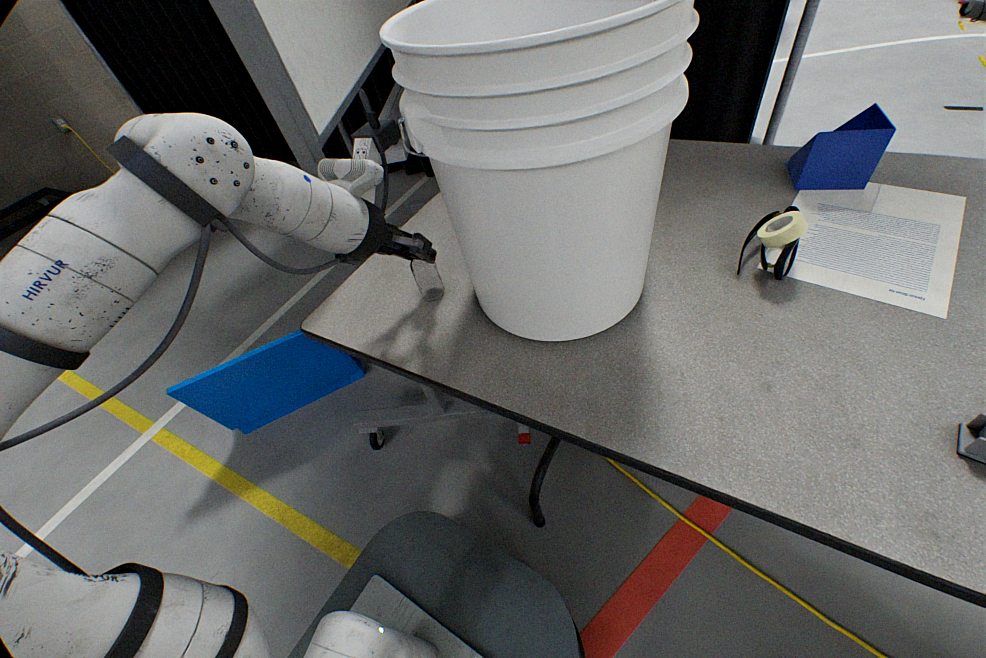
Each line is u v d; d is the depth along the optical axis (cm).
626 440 46.3
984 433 39.0
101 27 294.1
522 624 72.6
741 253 60.3
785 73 142.6
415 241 51.9
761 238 56.8
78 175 341.2
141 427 157.7
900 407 43.9
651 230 51.3
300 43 67.1
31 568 25.7
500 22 51.7
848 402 45.1
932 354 47.3
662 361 52.5
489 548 81.7
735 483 41.4
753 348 51.6
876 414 43.8
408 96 39.9
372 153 49.2
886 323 51.0
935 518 36.9
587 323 54.6
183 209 30.6
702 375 50.2
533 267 47.0
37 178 321.1
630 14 29.1
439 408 121.3
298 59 65.8
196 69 281.7
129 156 28.4
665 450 44.8
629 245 47.6
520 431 123.4
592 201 40.5
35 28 297.8
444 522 86.5
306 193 40.3
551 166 37.1
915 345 48.4
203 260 33.6
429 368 57.9
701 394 48.6
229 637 34.7
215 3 50.6
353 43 89.6
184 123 30.0
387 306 68.3
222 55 255.9
